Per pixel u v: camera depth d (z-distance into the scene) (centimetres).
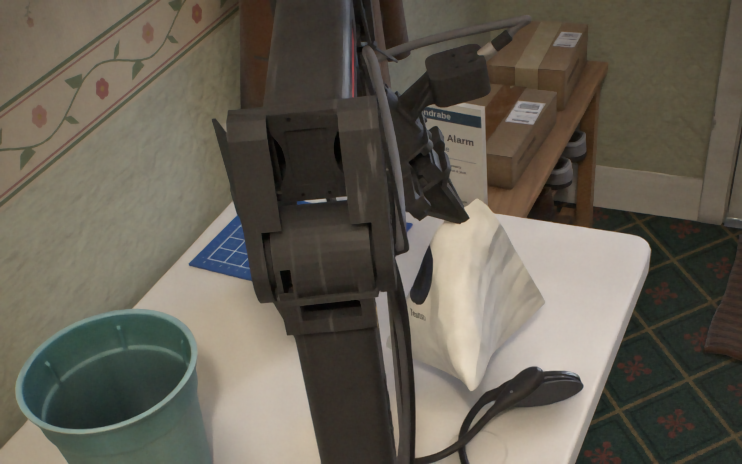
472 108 161.8
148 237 126.0
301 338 60.0
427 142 79.2
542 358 105.3
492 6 229.2
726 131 225.4
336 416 64.2
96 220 116.0
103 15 110.0
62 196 109.8
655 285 228.0
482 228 88.9
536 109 187.5
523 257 119.0
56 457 101.3
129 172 119.7
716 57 216.3
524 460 94.9
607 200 251.3
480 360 88.6
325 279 56.5
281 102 55.2
